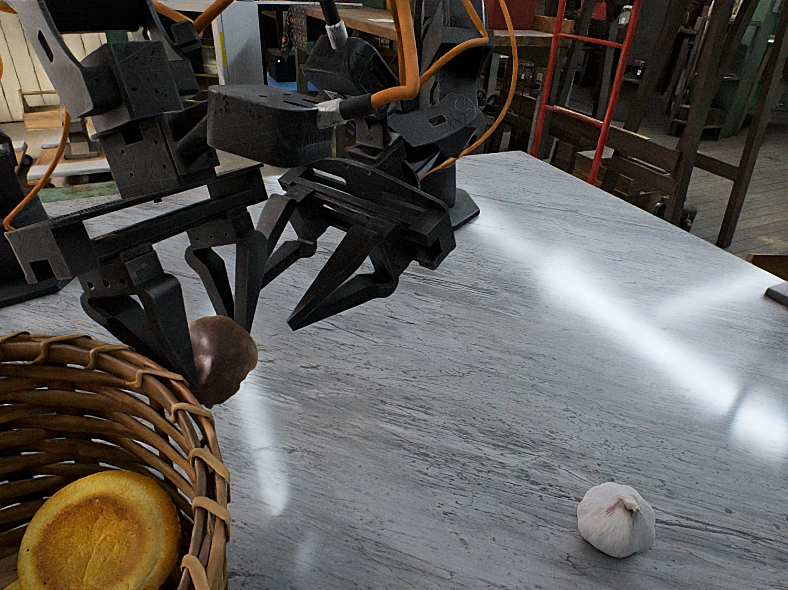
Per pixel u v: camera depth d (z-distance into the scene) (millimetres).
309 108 210
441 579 318
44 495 299
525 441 418
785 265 1806
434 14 423
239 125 208
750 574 327
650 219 835
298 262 652
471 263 673
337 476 380
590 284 642
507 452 407
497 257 691
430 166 398
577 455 408
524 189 922
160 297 237
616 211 856
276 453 395
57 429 274
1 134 536
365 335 529
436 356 506
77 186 2374
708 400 470
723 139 4227
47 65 228
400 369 486
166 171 243
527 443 416
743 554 339
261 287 352
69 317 528
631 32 1527
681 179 2037
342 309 324
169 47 250
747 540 348
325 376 473
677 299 622
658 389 480
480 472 389
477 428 427
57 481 293
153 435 254
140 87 227
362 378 473
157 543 235
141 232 240
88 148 2629
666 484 387
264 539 334
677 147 2487
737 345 546
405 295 598
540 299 606
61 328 512
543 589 315
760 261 1792
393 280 338
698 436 430
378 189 345
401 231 323
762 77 4612
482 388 470
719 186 3160
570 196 904
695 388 483
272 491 366
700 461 407
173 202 795
